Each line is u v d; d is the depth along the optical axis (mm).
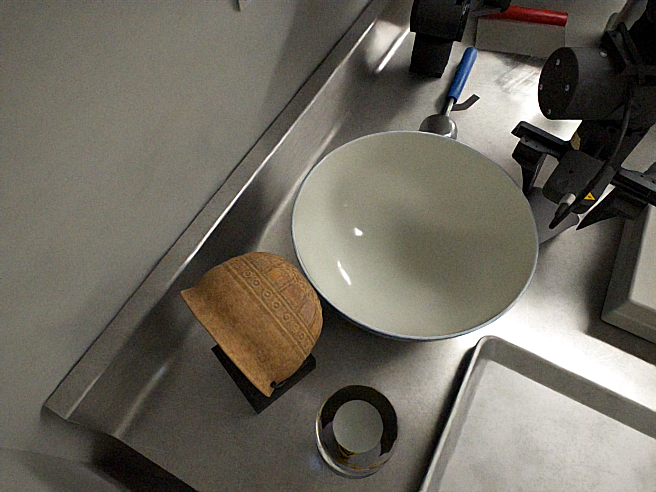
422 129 663
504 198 527
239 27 428
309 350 371
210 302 341
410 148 563
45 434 423
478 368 503
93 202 356
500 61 770
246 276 349
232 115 481
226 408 492
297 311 350
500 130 693
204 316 334
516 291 459
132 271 438
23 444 401
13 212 296
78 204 343
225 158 504
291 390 502
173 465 465
